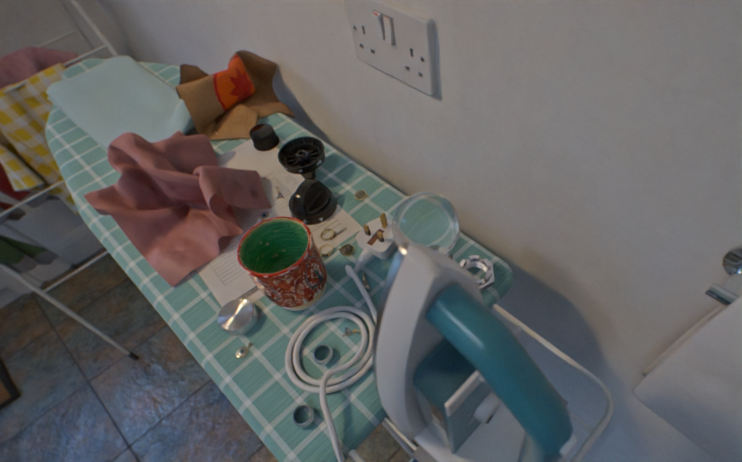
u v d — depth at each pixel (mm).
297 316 511
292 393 460
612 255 483
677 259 421
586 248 506
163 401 1410
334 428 422
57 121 753
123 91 776
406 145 636
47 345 1554
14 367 1515
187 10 885
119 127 716
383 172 747
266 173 647
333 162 650
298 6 593
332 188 621
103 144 701
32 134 1090
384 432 1310
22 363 1521
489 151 513
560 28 349
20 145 1106
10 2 1235
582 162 425
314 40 621
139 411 1398
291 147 622
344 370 454
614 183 414
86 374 1482
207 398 1406
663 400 471
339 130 759
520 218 558
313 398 456
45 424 1396
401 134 625
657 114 340
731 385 374
